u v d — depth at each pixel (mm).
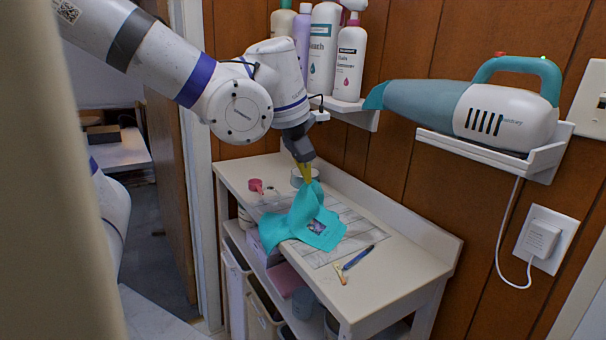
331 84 884
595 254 488
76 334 64
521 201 576
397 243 767
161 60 401
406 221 784
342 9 783
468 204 666
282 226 776
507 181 591
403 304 645
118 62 393
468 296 702
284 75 593
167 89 426
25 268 55
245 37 1096
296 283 941
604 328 493
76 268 59
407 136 775
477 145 531
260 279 976
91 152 2959
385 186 868
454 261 685
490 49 579
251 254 1081
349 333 555
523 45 533
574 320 526
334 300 589
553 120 466
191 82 424
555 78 444
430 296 704
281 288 921
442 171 707
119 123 3833
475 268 676
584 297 509
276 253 1009
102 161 2775
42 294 58
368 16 821
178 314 1595
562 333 544
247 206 911
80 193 56
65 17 351
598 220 485
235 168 1143
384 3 770
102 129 3266
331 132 1043
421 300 685
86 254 60
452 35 636
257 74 577
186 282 1632
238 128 448
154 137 1823
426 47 691
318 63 866
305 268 667
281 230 766
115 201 613
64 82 55
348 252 721
